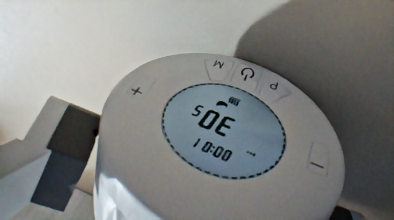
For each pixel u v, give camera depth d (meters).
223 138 0.096
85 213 0.173
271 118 0.105
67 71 0.156
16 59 0.163
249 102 0.109
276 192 0.084
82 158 0.087
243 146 0.095
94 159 0.171
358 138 0.124
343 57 0.115
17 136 0.183
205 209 0.077
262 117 0.105
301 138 0.100
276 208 0.080
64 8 0.144
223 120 0.101
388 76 0.113
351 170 0.129
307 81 0.122
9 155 0.080
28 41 0.157
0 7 0.154
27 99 0.171
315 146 0.098
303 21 0.115
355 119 0.122
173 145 0.091
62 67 0.156
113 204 0.084
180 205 0.077
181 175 0.083
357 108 0.120
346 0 0.109
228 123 0.101
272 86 0.116
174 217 0.075
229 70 0.119
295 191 0.085
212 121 0.100
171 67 0.115
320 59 0.118
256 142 0.097
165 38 0.134
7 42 0.161
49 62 0.157
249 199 0.081
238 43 0.125
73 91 0.159
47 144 0.086
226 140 0.096
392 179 0.126
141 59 0.141
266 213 0.079
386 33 0.108
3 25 0.158
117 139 0.088
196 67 0.117
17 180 0.080
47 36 0.152
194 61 0.119
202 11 0.125
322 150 0.097
